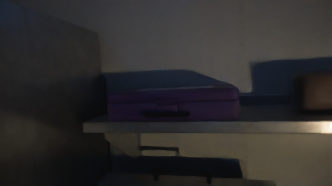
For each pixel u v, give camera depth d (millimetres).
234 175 894
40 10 1019
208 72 877
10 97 542
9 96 539
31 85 602
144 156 976
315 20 777
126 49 945
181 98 611
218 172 908
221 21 847
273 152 852
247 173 881
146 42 922
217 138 895
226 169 899
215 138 897
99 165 918
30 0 1025
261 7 811
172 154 945
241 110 738
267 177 866
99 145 923
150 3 901
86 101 844
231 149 887
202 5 856
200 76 885
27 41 595
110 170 996
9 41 545
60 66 713
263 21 814
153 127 629
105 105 970
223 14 842
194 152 922
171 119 625
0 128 515
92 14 964
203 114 602
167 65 911
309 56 792
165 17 893
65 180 719
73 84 773
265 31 816
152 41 915
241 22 830
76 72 791
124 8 928
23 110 575
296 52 800
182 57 894
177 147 937
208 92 593
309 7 777
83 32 841
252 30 825
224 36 850
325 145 809
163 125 622
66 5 987
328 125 528
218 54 861
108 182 749
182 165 940
